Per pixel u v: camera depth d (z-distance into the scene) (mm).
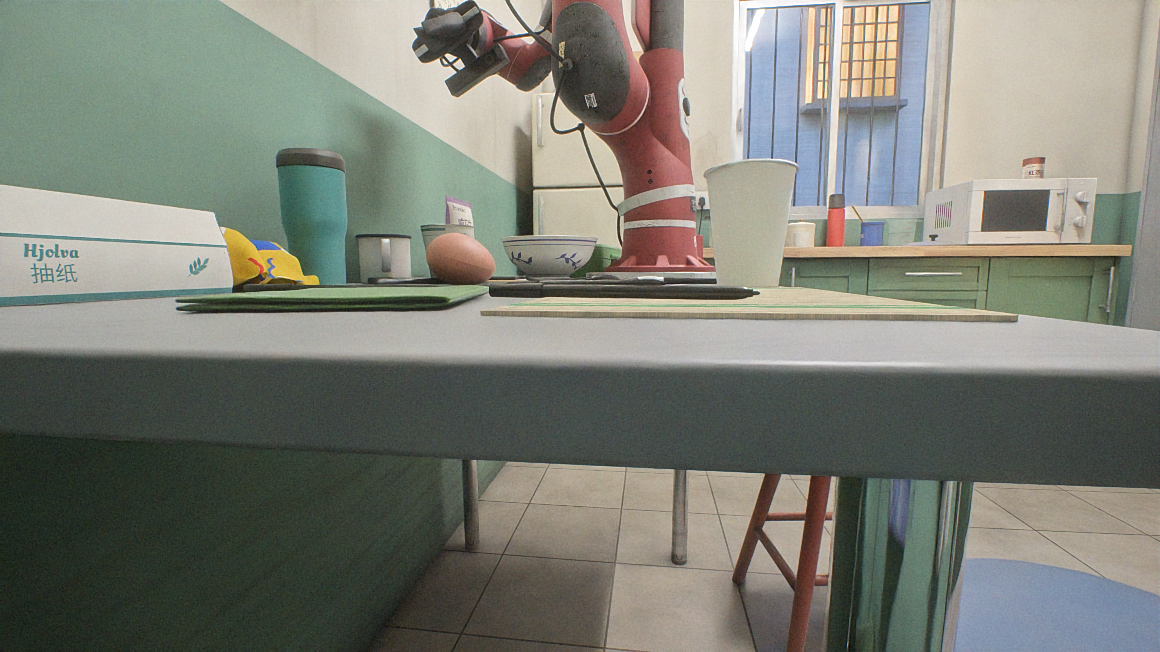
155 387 122
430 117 1261
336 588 893
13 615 427
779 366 102
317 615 841
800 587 902
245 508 687
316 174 626
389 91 1060
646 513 1552
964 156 2335
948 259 1927
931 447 99
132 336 148
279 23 740
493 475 1811
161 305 298
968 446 98
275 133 735
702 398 104
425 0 1221
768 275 472
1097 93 2224
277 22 736
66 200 331
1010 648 391
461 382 111
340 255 666
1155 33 2104
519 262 836
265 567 724
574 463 110
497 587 1189
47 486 453
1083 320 1893
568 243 805
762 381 102
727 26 2408
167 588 572
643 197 889
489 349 119
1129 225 2233
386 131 1048
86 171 483
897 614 155
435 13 902
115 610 514
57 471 462
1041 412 95
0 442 419
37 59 440
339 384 115
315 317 208
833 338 134
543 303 253
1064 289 1889
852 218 2471
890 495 153
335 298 237
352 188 931
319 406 116
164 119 563
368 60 979
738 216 466
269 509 732
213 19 624
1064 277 1884
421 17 1201
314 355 116
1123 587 459
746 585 1189
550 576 1232
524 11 2174
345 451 118
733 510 1566
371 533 1008
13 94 423
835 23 2382
